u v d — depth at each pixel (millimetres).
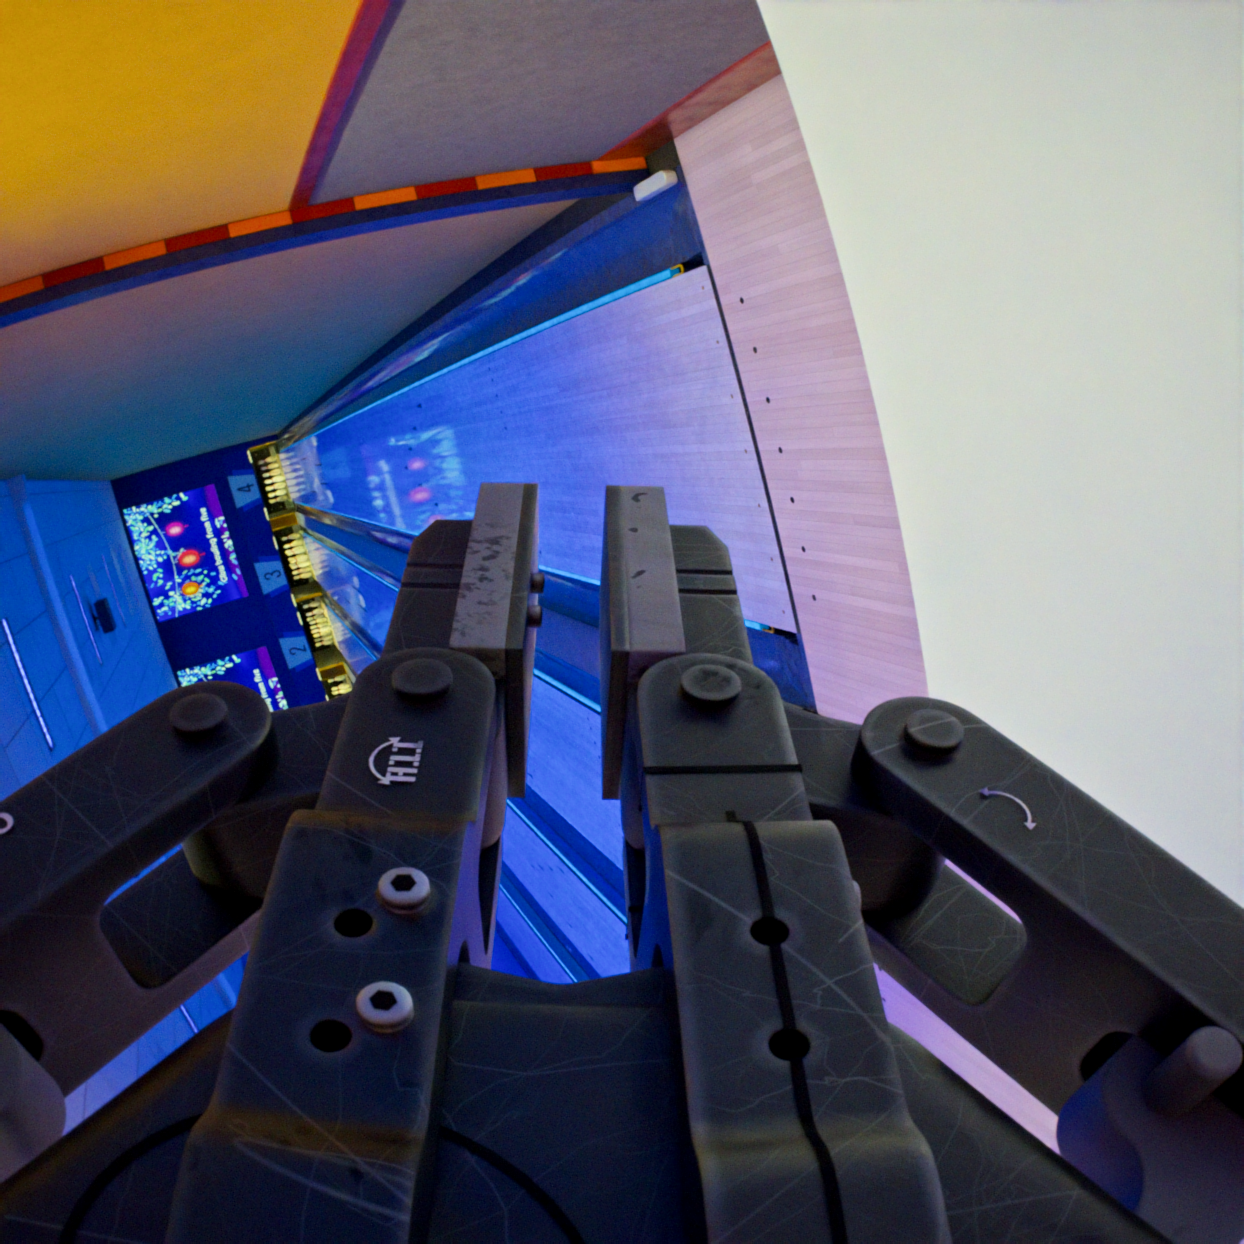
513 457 4467
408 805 75
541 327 3630
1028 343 444
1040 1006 73
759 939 63
